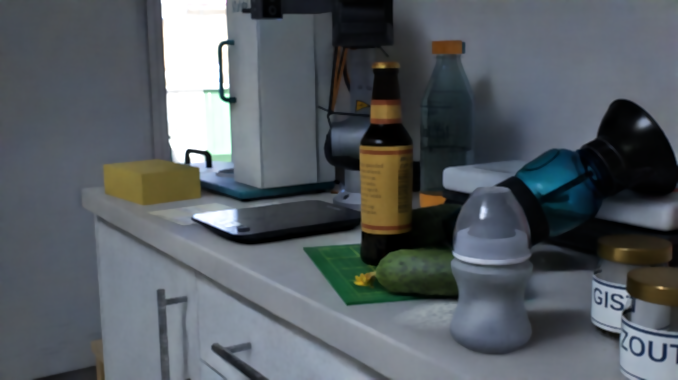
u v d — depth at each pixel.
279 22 1.332
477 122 1.449
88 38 2.856
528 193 0.847
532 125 1.335
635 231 0.889
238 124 1.404
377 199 0.891
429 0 1.529
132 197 1.366
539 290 0.821
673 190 0.877
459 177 1.129
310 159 1.398
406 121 1.629
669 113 1.114
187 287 1.156
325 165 1.422
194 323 1.147
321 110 1.403
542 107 1.313
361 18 1.055
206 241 1.067
